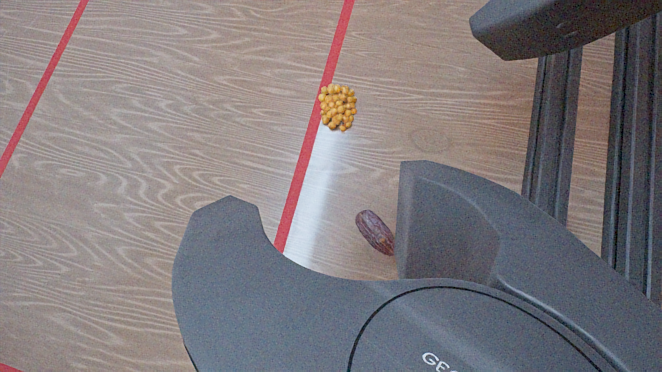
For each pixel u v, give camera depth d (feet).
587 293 0.164
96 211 1.140
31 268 1.113
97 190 1.160
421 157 1.057
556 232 0.211
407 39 1.172
